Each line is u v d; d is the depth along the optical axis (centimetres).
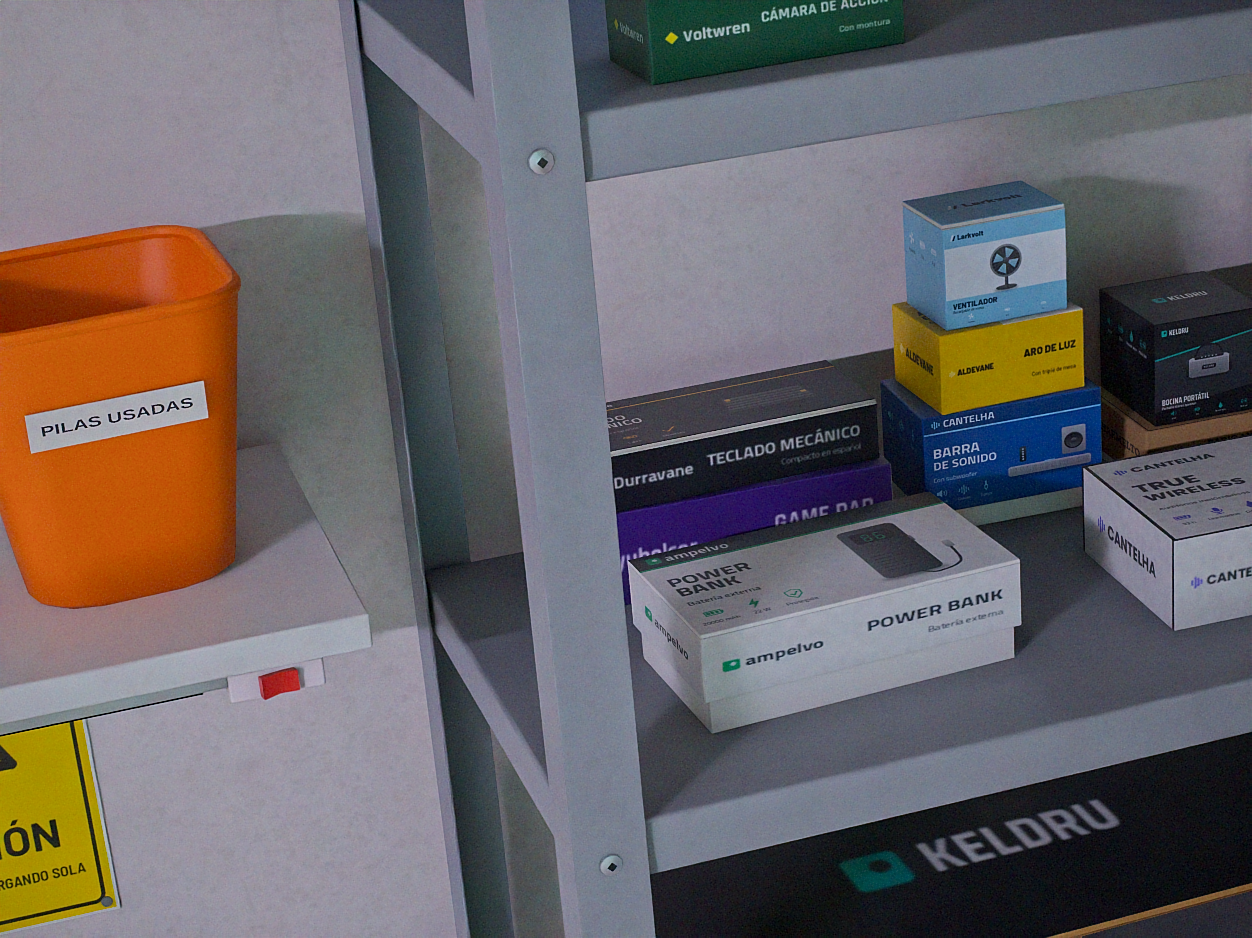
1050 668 128.1
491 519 150.8
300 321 143.3
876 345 154.4
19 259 129.7
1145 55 112.0
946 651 128.0
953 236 138.6
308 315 143.3
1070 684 126.4
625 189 146.3
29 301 130.4
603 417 109.8
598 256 147.2
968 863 142.1
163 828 151.4
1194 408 145.8
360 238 142.7
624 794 116.4
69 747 147.7
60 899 150.8
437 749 148.7
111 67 135.5
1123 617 132.7
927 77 109.3
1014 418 142.8
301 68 138.5
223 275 123.5
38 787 147.9
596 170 106.4
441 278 144.9
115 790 149.6
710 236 148.8
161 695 120.7
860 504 140.7
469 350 146.8
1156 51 112.1
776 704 125.5
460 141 113.3
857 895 140.1
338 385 145.2
